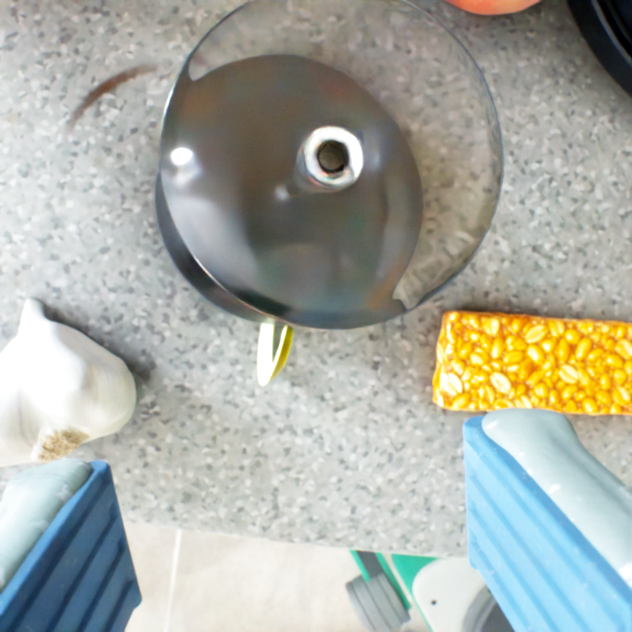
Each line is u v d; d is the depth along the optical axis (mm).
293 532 336
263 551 1286
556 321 329
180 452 324
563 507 72
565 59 329
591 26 316
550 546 70
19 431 262
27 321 292
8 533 76
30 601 69
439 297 333
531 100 329
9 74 294
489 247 334
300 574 1302
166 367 319
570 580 66
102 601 85
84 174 304
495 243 334
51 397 262
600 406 336
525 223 335
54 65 297
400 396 336
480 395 326
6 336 307
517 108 328
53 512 81
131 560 97
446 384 324
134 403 299
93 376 268
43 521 79
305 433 331
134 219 309
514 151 331
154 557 1259
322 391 330
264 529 333
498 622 872
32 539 76
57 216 304
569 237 339
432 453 341
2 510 84
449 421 341
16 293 305
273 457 330
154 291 314
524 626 80
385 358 333
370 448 336
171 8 301
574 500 72
